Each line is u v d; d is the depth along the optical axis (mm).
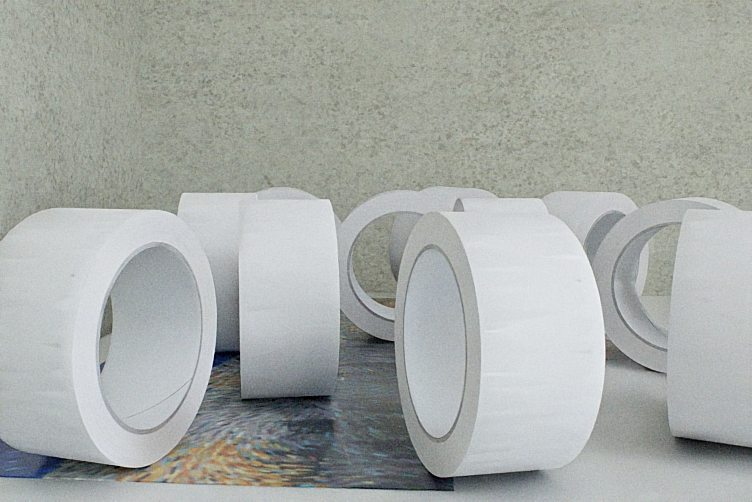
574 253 305
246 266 390
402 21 853
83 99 728
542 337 286
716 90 842
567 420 295
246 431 385
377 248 880
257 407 423
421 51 855
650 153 853
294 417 406
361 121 866
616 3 838
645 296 791
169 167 884
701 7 834
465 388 294
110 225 315
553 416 293
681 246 345
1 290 303
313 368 403
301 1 857
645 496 311
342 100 865
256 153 876
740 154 847
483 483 324
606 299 513
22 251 311
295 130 871
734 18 833
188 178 884
